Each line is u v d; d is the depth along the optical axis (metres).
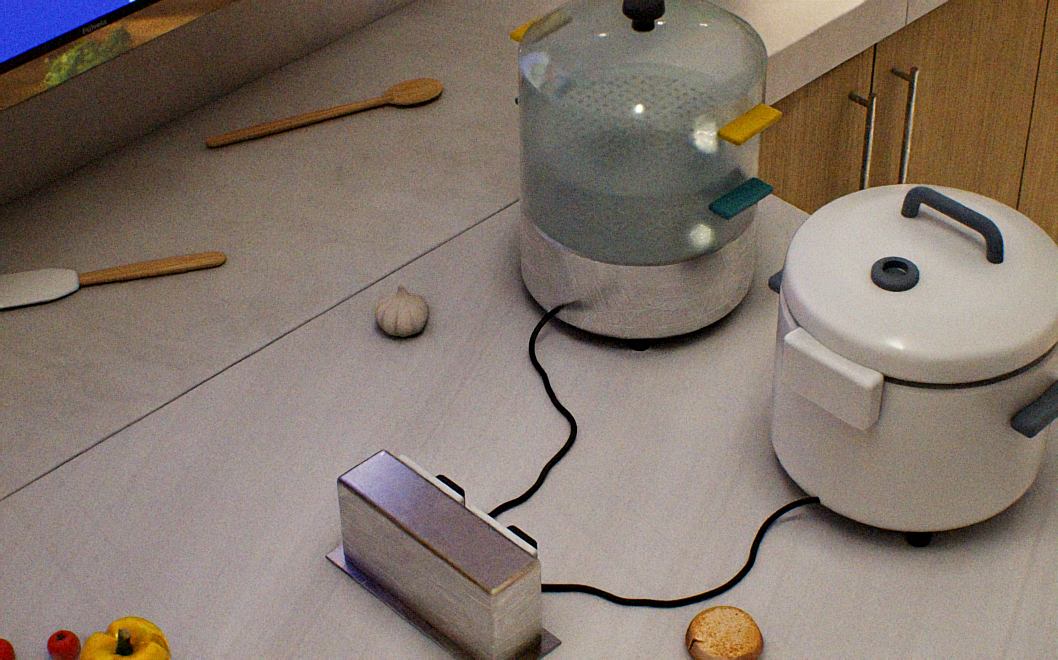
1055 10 3.173
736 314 2.232
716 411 2.111
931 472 1.882
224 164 2.466
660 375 2.156
